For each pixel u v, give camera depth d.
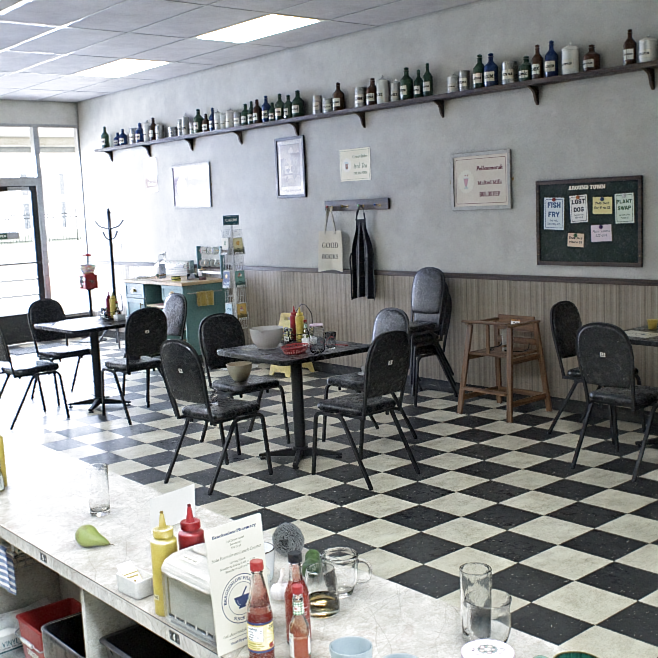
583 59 6.592
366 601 2.128
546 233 7.149
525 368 7.463
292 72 9.202
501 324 6.892
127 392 8.788
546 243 7.160
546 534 4.615
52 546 2.573
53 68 9.746
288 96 9.165
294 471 5.917
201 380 5.461
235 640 1.922
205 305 10.201
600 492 5.225
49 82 10.746
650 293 6.550
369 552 4.484
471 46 7.486
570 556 4.319
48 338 8.667
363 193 8.644
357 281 8.754
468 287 7.813
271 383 6.513
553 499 5.143
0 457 3.141
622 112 6.547
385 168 8.388
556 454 6.035
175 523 2.713
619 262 6.702
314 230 9.238
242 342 6.858
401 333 5.521
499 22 7.250
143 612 2.134
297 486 5.597
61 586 3.372
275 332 6.059
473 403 7.653
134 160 11.723
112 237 12.399
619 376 5.424
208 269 10.744
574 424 6.801
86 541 2.537
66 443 6.910
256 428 7.121
